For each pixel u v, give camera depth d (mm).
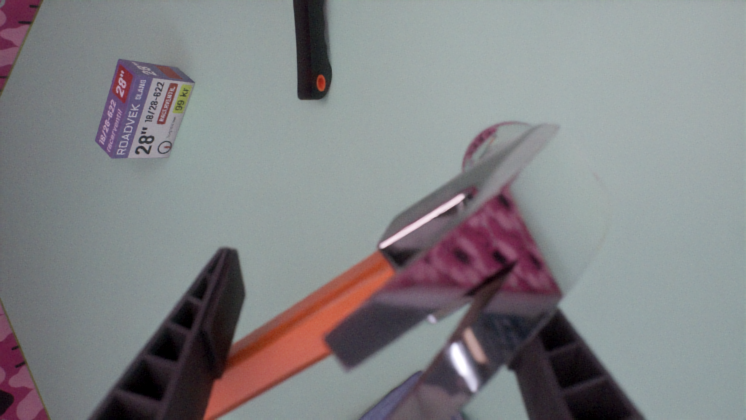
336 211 542
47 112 835
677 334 384
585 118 405
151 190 707
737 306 362
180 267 688
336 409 566
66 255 843
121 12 708
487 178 109
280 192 582
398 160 497
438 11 462
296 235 575
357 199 527
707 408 378
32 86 853
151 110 617
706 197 367
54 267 867
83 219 806
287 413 606
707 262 370
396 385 521
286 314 143
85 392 849
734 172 357
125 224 747
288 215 578
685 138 370
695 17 361
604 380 105
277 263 594
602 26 392
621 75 389
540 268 93
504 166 109
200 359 122
